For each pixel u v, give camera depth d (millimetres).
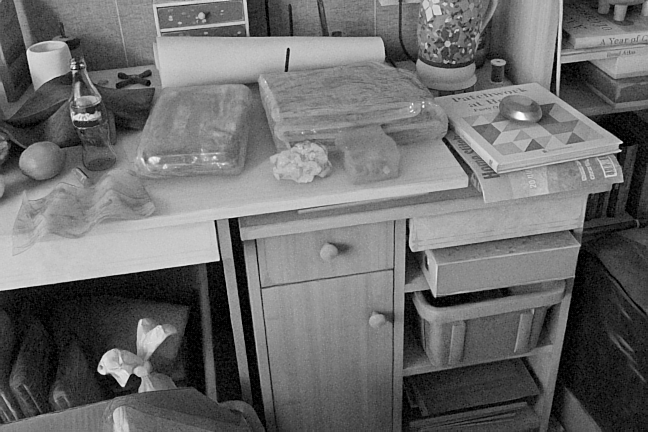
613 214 1757
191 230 1079
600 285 1349
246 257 1176
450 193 1140
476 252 1223
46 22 1460
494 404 1490
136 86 1432
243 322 1931
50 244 1049
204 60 1322
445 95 1408
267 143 1200
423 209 1122
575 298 1441
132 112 1299
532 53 1434
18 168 1162
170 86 1331
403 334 1326
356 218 1109
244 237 1090
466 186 1090
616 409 1371
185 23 1404
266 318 1249
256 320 1247
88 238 1055
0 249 1039
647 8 1489
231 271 1246
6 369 1246
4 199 1081
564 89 1547
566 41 1444
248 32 1435
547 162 1111
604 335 1359
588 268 1381
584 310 1414
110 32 1494
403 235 1210
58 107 1216
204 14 1392
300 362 1316
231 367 1811
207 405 1065
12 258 1050
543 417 1520
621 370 1325
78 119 1092
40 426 955
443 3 1318
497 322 1321
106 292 1695
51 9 1449
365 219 1113
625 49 1415
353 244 1201
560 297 1292
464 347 1343
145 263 1095
